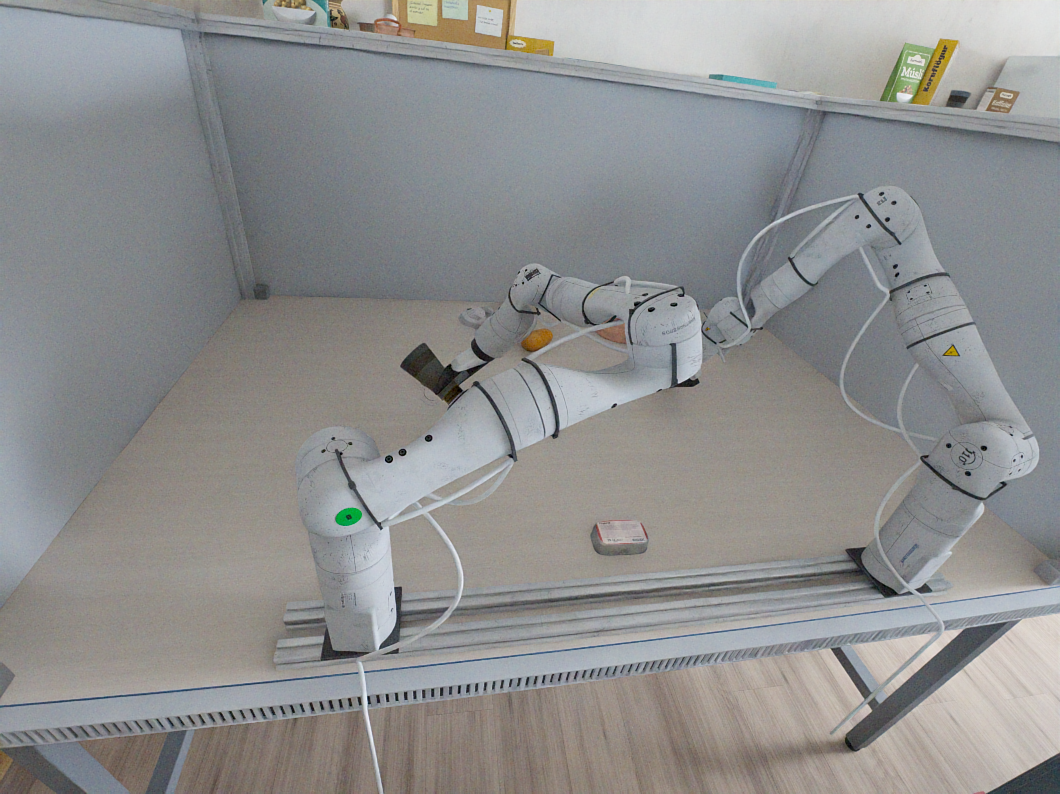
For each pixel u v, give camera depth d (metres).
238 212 1.455
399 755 1.283
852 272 1.458
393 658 0.679
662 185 1.637
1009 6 2.013
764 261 1.828
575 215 1.647
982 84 2.184
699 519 0.973
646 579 0.807
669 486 1.046
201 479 0.920
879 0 1.940
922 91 1.894
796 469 1.142
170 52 1.130
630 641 0.742
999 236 1.068
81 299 0.844
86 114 0.851
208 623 0.694
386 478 0.485
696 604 0.774
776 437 1.244
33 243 0.737
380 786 0.751
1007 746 1.451
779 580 0.852
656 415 1.270
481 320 0.948
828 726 1.455
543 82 1.407
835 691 1.548
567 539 0.895
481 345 0.930
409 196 1.525
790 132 1.604
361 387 1.233
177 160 1.170
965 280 1.141
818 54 2.025
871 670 1.620
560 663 0.705
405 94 1.368
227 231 1.457
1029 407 1.015
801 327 1.666
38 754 0.675
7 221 0.690
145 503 0.858
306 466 0.493
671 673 1.546
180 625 0.686
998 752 1.434
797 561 0.869
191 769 1.204
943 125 1.147
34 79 0.734
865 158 1.406
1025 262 1.020
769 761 1.361
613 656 0.722
